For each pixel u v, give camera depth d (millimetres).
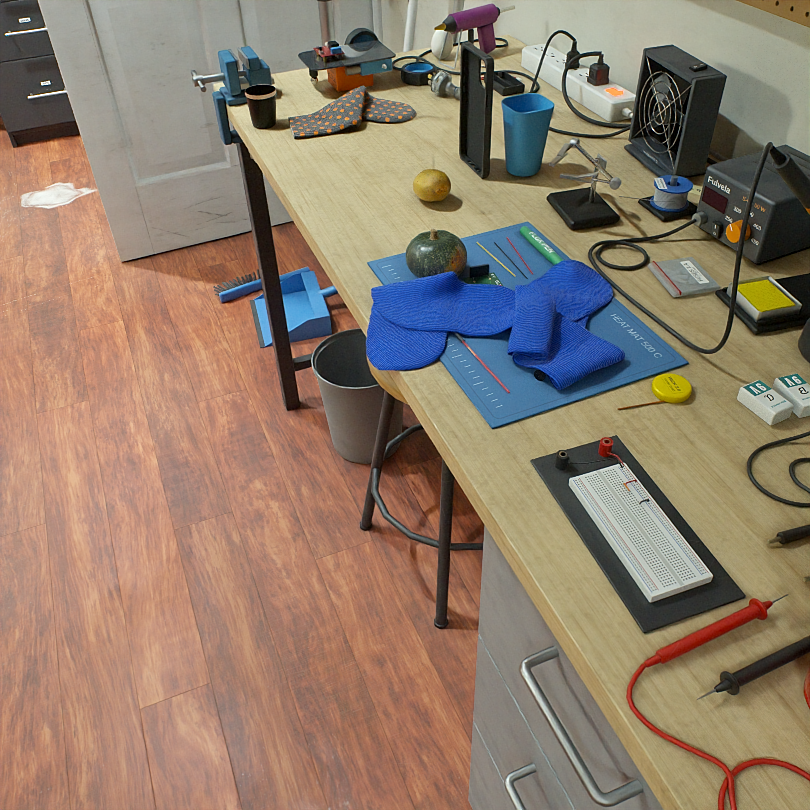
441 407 769
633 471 694
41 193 2857
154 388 2016
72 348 2154
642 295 901
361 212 1068
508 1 1610
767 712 530
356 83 1404
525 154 1100
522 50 1451
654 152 1143
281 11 2217
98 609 1524
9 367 2099
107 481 1777
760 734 519
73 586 1566
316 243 1013
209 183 2432
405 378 804
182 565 1596
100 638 1476
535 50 1434
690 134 1056
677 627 580
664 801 507
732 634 575
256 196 1552
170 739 1327
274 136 1266
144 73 2166
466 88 1117
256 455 1824
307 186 1131
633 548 621
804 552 627
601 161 1002
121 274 2430
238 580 1564
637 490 666
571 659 588
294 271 2362
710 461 704
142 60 2144
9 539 1660
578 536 646
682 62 1054
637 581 604
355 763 1287
